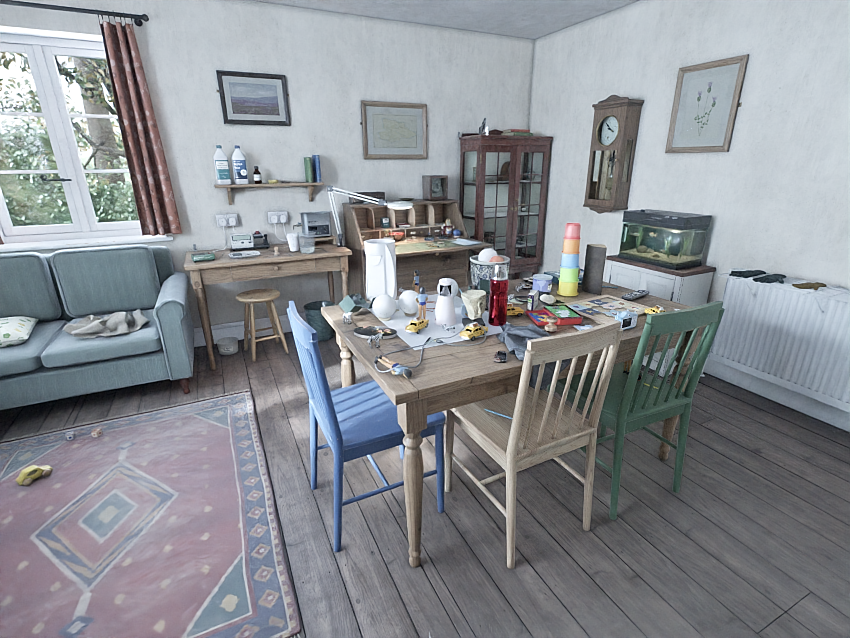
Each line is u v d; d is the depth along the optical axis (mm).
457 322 1785
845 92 2147
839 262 2268
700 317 1558
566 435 1543
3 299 2605
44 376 2366
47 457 2155
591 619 1382
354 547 1647
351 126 3502
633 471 2040
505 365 1409
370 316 1867
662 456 2105
